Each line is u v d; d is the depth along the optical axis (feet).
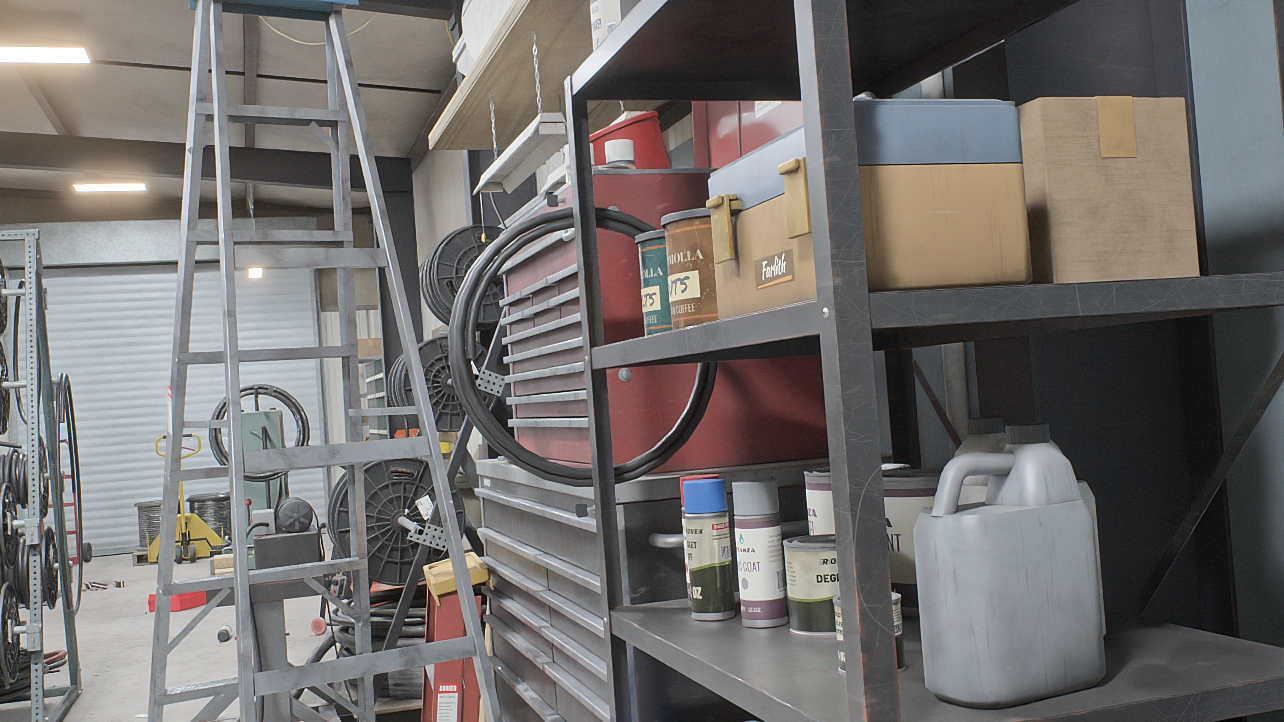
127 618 28.228
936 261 4.121
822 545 5.439
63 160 32.774
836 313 3.803
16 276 42.798
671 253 5.737
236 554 8.442
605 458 6.650
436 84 29.793
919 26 6.119
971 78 6.514
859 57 6.626
